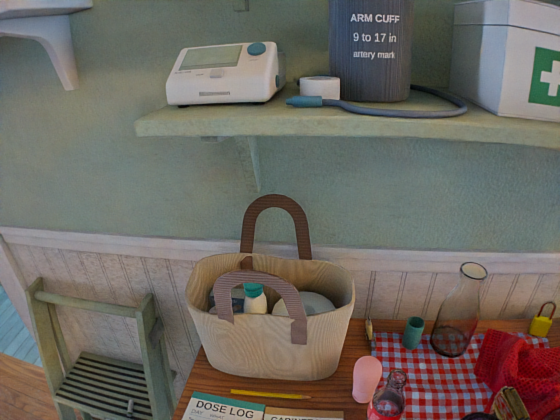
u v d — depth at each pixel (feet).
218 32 1.624
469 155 1.744
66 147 2.084
